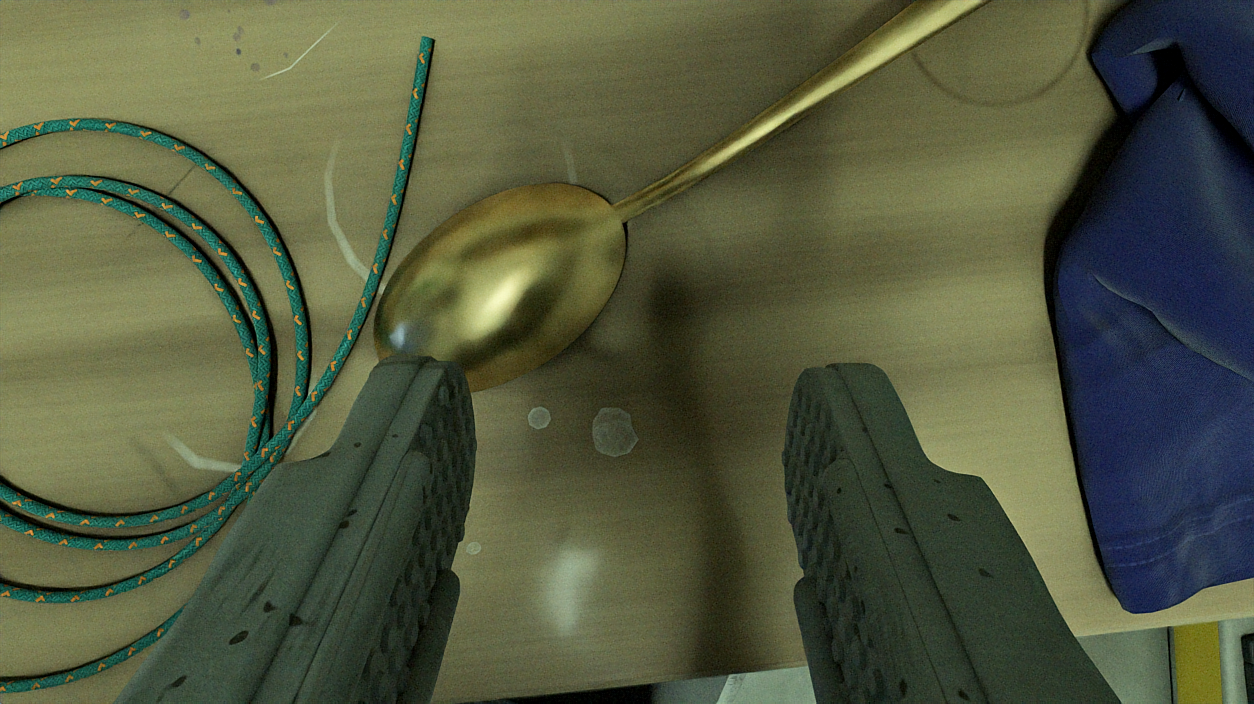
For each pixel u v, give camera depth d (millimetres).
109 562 195
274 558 60
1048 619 56
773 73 193
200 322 193
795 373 197
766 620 199
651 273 195
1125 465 187
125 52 190
